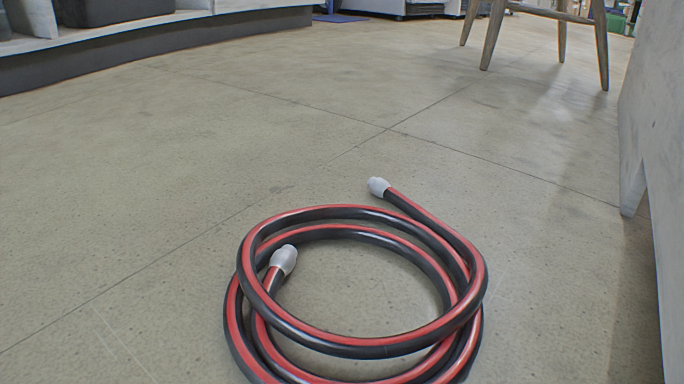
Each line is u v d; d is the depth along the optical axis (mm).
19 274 285
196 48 1158
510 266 331
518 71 1060
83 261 309
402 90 785
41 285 277
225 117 619
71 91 779
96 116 628
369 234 347
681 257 154
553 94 869
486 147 556
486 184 460
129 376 219
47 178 433
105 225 357
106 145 521
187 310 275
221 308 280
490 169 495
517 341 259
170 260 322
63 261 306
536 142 587
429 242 344
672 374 121
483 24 2240
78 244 328
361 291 303
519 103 769
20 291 268
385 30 1579
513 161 520
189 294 289
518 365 240
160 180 439
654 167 265
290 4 1370
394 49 1191
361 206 381
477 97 779
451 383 218
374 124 611
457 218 395
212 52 1093
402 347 231
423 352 253
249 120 609
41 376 207
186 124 591
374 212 376
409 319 279
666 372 126
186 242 345
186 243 344
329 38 1324
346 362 245
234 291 277
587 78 1115
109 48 952
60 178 434
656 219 217
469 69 1013
